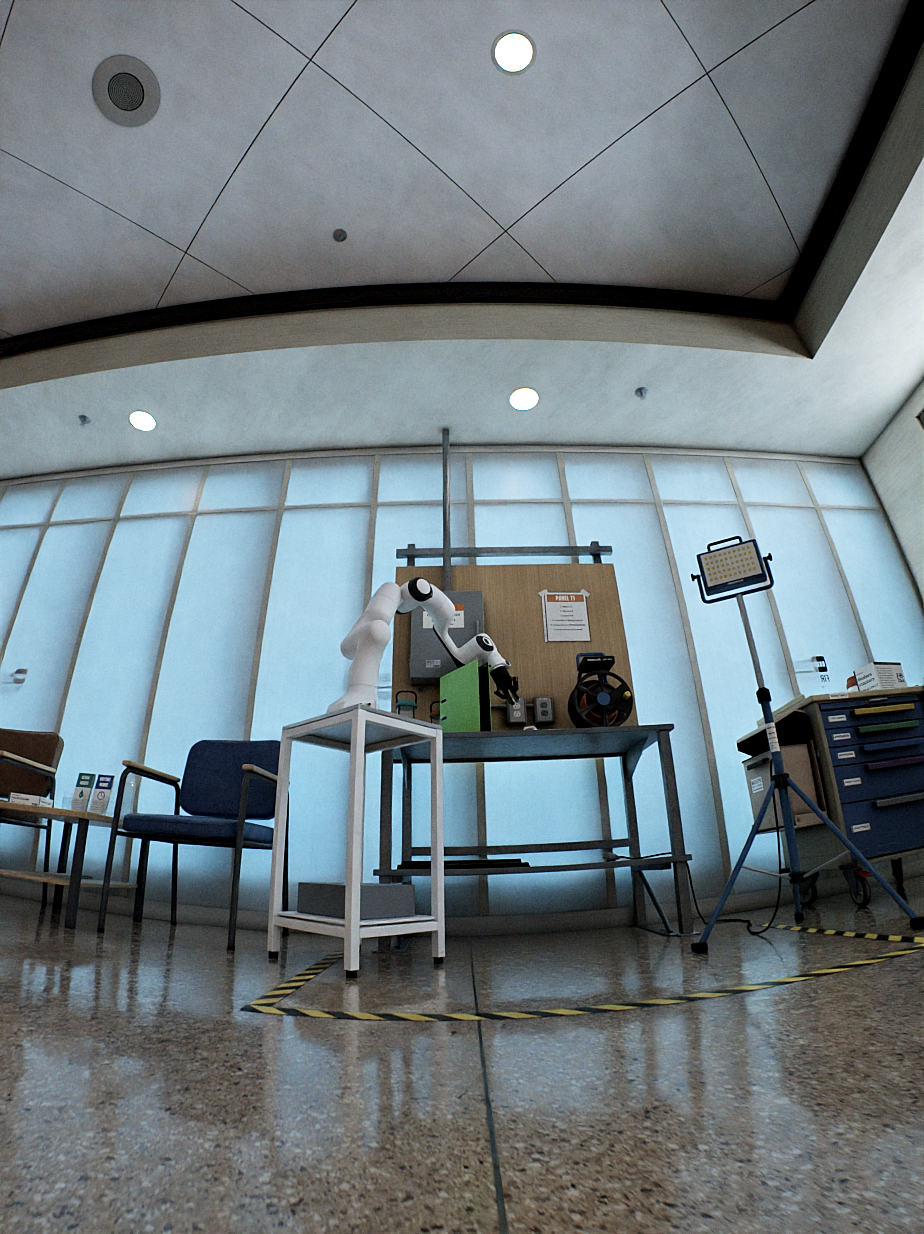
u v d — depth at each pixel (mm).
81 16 1495
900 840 1784
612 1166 379
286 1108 510
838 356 2699
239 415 3150
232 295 2945
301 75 1901
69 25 1515
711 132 2109
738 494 3308
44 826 2207
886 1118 354
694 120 2067
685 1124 440
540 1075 626
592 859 2370
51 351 2868
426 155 2288
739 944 1440
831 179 2223
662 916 1930
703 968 1193
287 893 2150
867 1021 616
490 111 2095
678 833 1939
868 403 2998
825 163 2152
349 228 2630
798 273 2662
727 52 1760
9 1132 338
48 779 2318
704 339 2775
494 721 2579
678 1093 519
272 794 2273
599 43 1794
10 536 3232
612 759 2580
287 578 3047
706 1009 847
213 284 2863
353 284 2949
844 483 3377
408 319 2826
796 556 3102
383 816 1988
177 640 2877
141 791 2500
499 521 3208
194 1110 473
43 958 1086
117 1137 382
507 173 2377
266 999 1019
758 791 2184
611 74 1914
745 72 1827
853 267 2262
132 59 1708
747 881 2291
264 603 2974
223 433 3277
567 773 2554
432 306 2882
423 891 2317
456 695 2350
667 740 2105
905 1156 287
